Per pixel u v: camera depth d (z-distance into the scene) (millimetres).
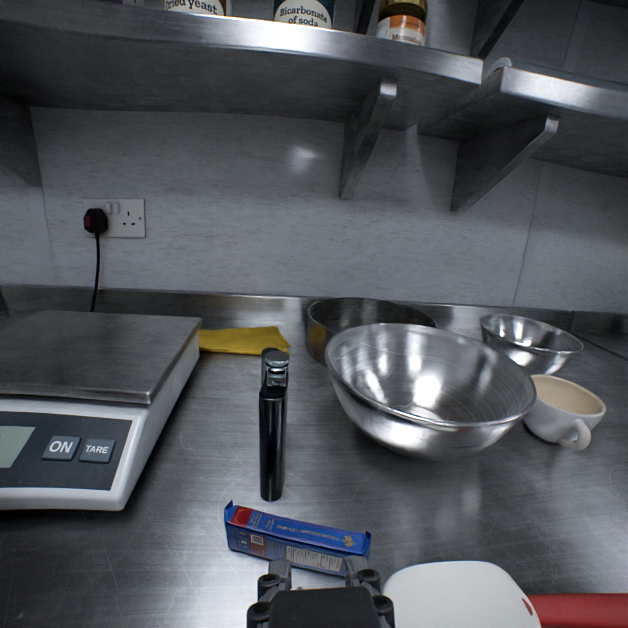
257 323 707
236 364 521
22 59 365
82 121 565
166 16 304
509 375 376
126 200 619
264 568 211
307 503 275
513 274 783
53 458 231
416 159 668
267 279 719
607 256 799
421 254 739
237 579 201
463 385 434
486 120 486
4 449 231
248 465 314
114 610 175
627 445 366
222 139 614
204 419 377
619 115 392
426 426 258
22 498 212
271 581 143
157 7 520
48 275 652
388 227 711
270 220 679
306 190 667
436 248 738
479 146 584
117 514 236
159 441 328
